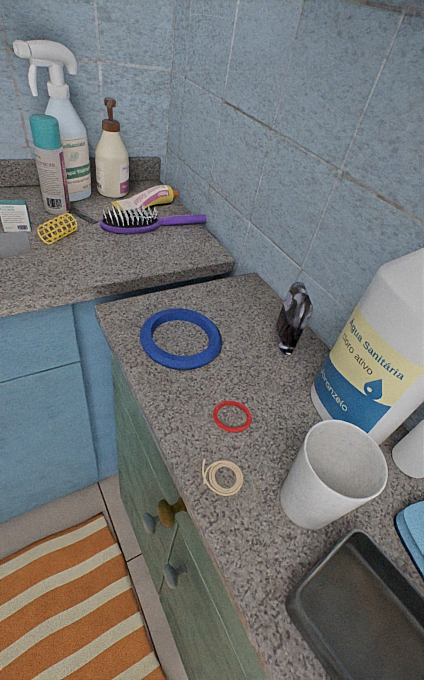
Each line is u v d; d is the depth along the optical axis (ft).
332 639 0.961
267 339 1.768
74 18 2.036
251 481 1.243
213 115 2.168
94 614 3.021
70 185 2.298
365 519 1.216
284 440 1.382
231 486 1.218
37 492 3.077
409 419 1.524
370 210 1.434
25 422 2.380
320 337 1.866
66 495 3.662
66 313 1.943
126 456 2.484
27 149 2.340
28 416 2.354
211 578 1.417
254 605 0.990
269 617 0.977
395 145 1.283
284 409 1.486
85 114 2.368
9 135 2.243
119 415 2.292
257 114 1.843
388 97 1.263
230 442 1.336
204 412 1.409
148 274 1.973
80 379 2.364
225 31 1.894
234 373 1.577
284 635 0.956
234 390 1.511
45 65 1.887
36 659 2.792
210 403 1.444
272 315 1.907
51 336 1.998
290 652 0.934
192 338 1.684
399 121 1.251
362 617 1.008
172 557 2.002
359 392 1.250
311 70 1.503
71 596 3.081
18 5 1.905
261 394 1.521
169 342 1.640
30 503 3.146
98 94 2.329
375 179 1.381
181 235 2.325
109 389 2.832
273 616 0.980
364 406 1.254
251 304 1.942
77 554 3.294
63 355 2.141
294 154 1.699
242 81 1.878
